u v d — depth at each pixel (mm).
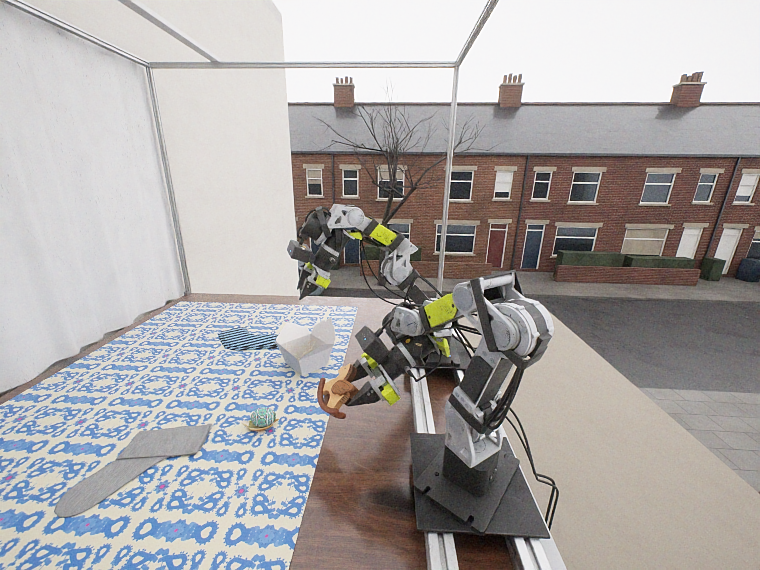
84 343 1134
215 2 1904
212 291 1971
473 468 540
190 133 1714
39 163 969
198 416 802
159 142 1427
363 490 621
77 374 965
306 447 714
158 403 847
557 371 2408
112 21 1231
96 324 1163
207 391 897
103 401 851
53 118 1011
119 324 1263
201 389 905
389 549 522
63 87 1024
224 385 923
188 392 891
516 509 540
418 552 519
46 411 813
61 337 1039
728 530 1318
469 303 478
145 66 1330
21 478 632
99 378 948
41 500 590
